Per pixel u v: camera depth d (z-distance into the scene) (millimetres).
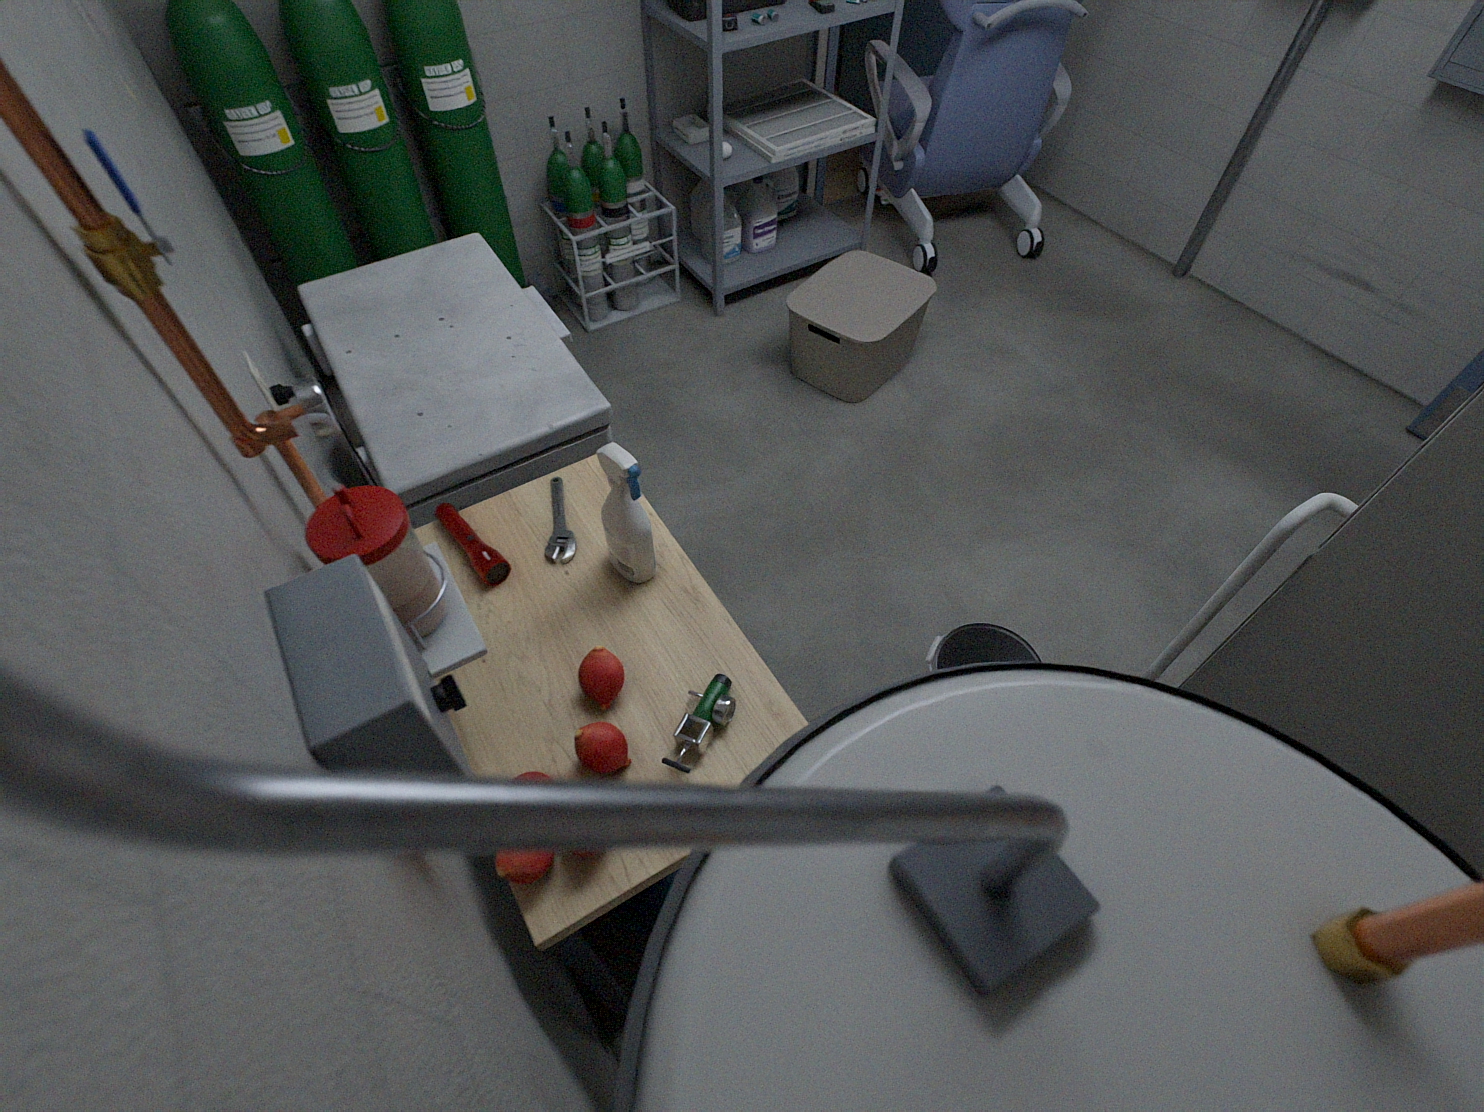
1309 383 2946
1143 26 3166
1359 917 381
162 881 312
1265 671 1351
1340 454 2709
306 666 626
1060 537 2495
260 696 537
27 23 849
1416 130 2572
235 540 665
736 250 3258
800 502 2603
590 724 1064
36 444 386
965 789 453
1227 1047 371
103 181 835
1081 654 2226
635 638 1226
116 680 352
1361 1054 369
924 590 2374
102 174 848
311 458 1495
